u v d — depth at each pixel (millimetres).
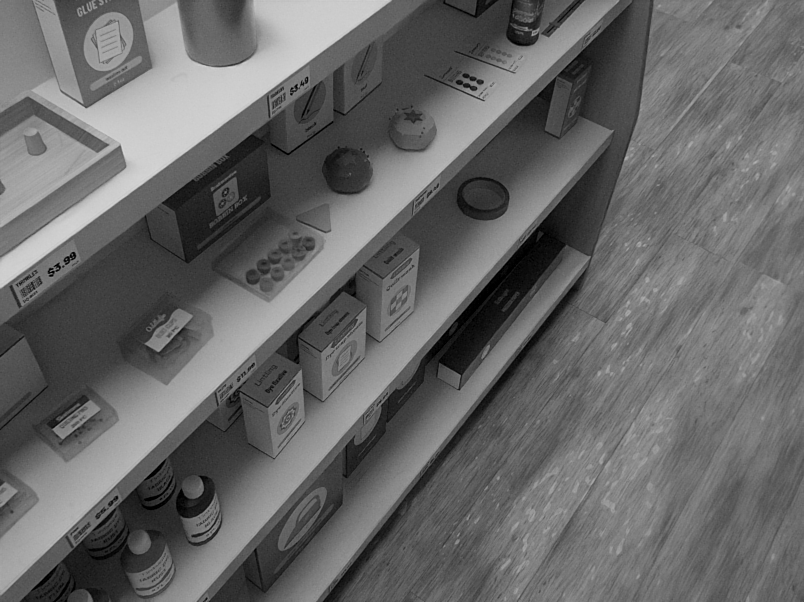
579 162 1778
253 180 1168
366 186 1247
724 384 2060
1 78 876
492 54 1455
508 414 1982
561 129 1799
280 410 1257
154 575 1142
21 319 1069
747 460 1935
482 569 1752
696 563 1780
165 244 1146
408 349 1466
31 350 960
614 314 2178
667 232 2365
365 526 1659
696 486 1889
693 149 2584
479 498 1848
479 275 1576
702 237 2359
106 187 828
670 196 2454
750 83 2798
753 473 1915
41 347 1049
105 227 814
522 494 1859
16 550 892
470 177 1736
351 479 1719
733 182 2502
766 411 2018
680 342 2132
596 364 2080
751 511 1858
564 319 2161
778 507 1867
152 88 923
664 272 2274
